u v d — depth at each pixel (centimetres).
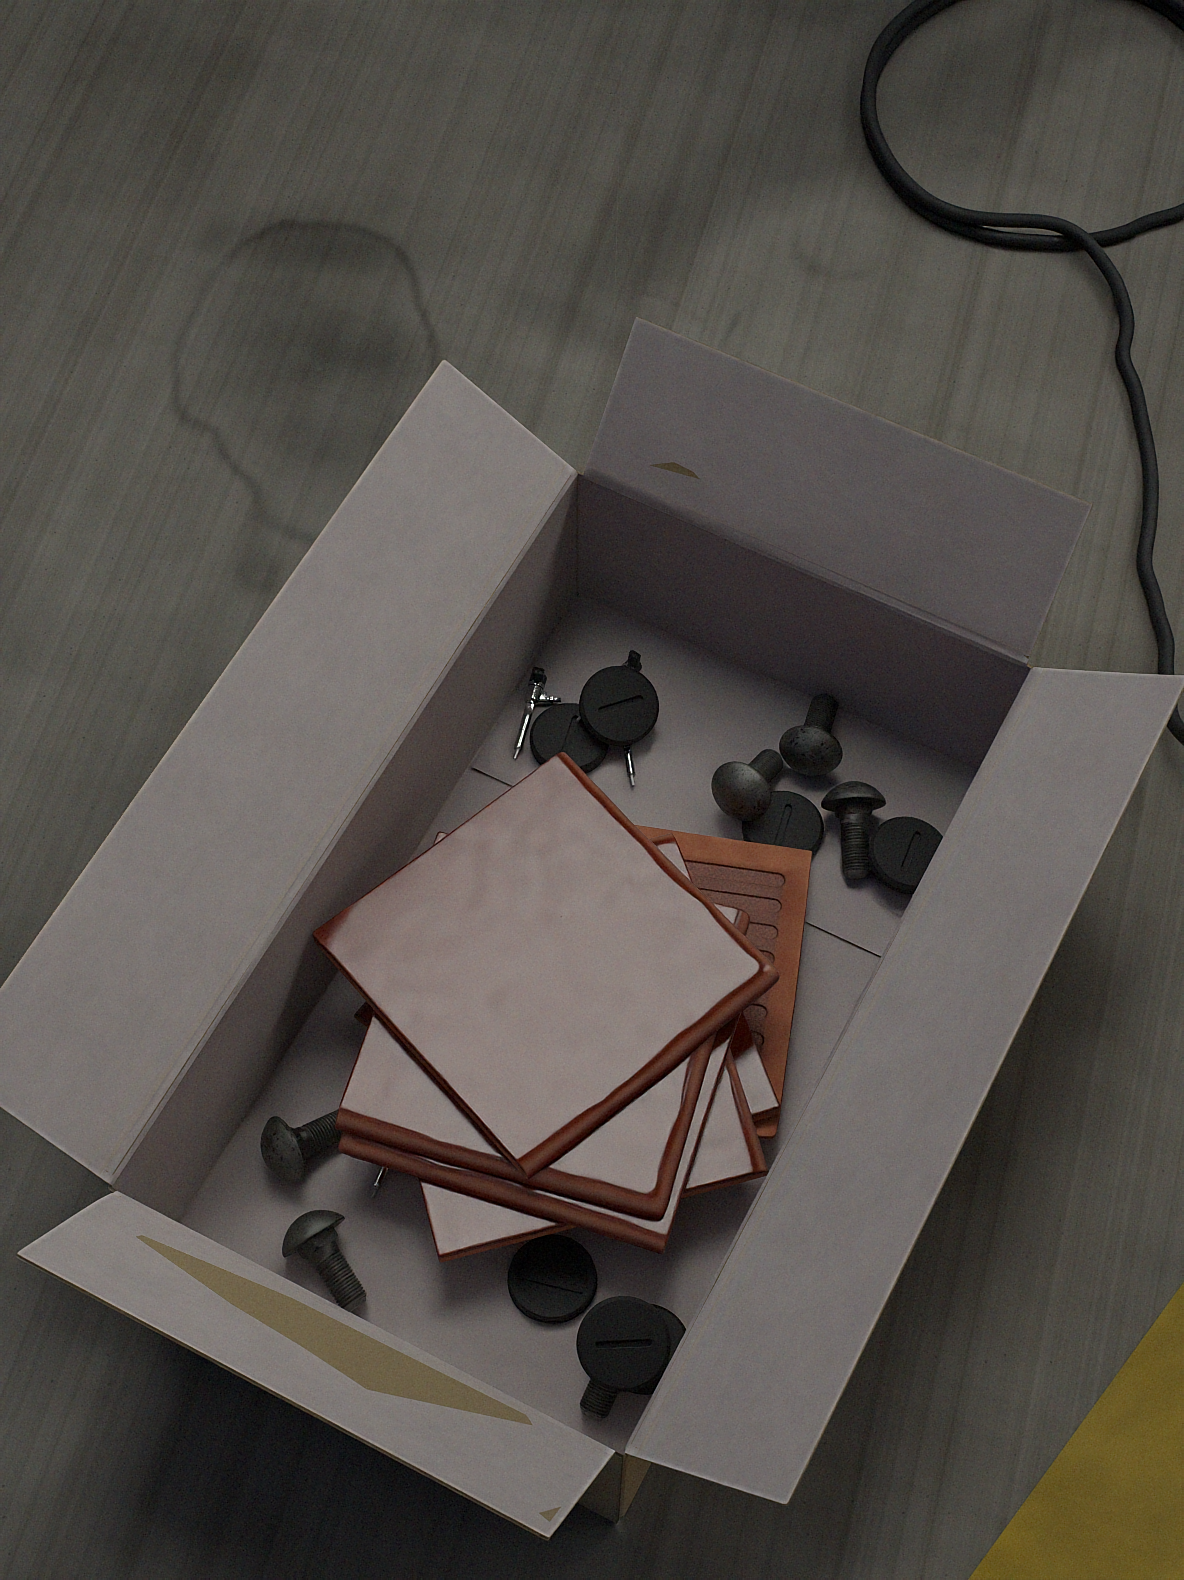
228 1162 118.8
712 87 152.4
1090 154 150.0
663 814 127.9
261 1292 103.3
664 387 122.7
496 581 121.9
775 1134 117.8
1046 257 146.2
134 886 110.4
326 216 147.2
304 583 117.1
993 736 126.3
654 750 129.7
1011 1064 121.8
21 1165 119.0
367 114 151.1
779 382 120.7
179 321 143.4
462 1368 114.1
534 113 151.3
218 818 112.8
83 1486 111.8
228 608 134.1
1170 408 141.0
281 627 116.1
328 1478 112.0
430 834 127.5
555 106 151.5
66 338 142.8
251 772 114.0
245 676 114.8
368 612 118.4
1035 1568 110.3
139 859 110.7
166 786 112.0
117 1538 110.7
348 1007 122.8
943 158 149.8
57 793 128.6
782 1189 106.7
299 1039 122.0
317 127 150.6
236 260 145.6
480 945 116.9
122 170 148.8
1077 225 147.4
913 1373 114.5
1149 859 127.3
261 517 136.9
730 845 125.0
